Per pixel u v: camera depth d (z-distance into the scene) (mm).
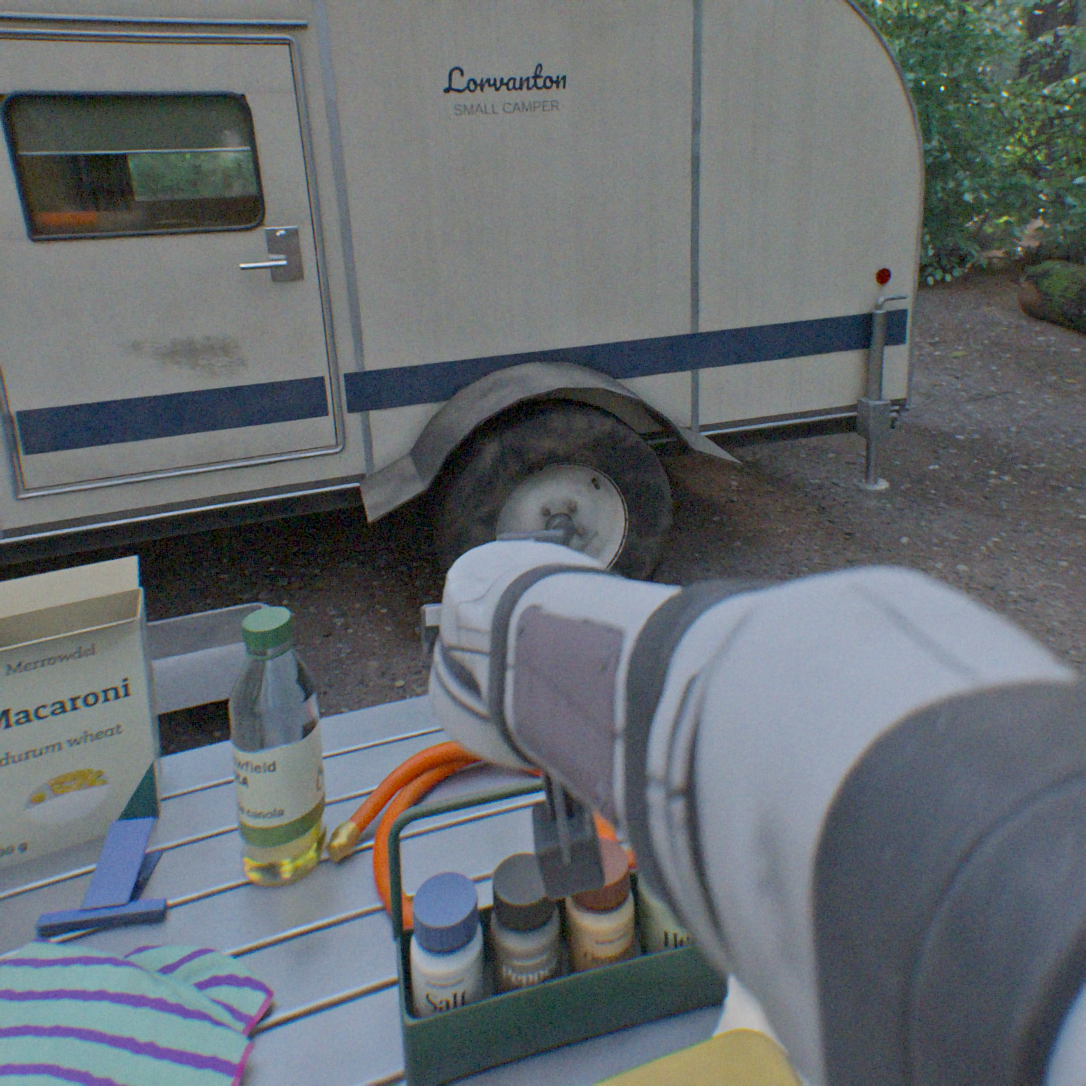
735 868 113
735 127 2393
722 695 122
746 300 2519
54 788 802
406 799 815
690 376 2528
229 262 2135
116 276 2082
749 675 120
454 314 2307
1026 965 81
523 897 614
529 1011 619
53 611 821
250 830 747
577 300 2387
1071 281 5222
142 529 2308
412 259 2247
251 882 769
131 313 2107
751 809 112
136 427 2166
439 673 301
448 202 2238
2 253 2018
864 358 2663
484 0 2155
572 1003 626
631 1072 542
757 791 112
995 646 116
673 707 136
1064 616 2478
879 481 2732
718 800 117
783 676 116
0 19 1929
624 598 196
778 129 2426
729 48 2340
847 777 102
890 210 2571
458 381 2348
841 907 98
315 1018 659
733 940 117
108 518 2202
